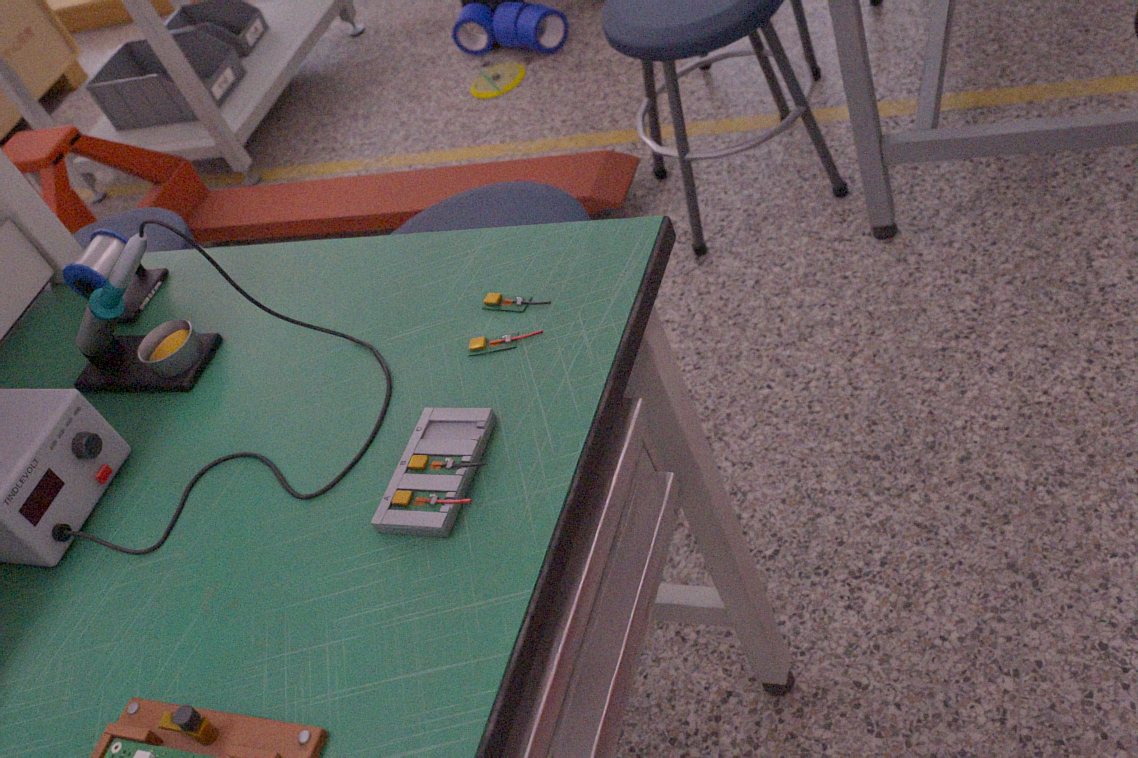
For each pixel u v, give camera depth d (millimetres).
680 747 1505
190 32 3072
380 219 2515
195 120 3024
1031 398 1693
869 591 1567
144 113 3061
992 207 1994
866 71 1788
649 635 1638
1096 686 1377
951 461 1666
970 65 2290
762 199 2223
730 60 2603
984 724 1392
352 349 1027
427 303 1036
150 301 1204
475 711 724
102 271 1165
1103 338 1723
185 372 1071
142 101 3028
